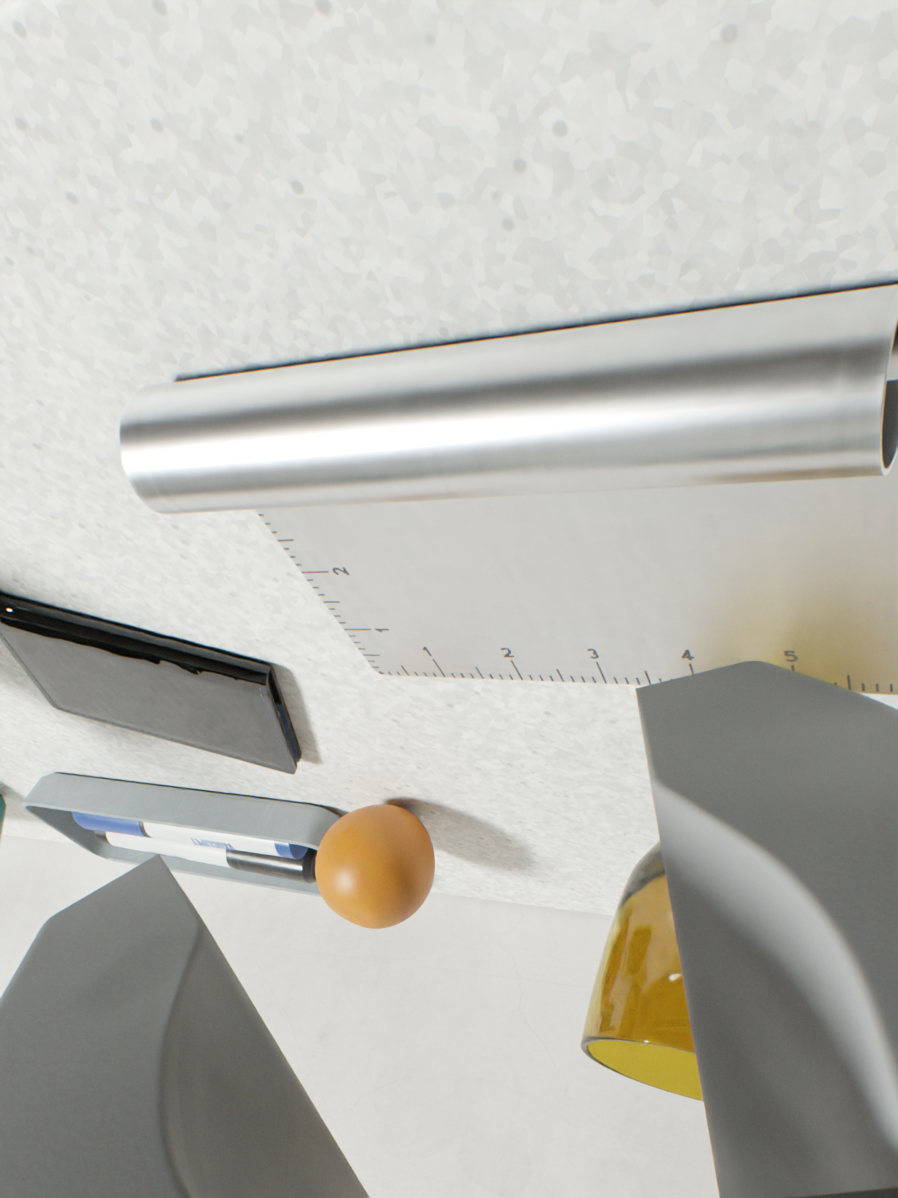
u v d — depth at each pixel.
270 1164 0.096
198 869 0.558
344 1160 0.120
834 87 0.139
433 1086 0.505
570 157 0.159
